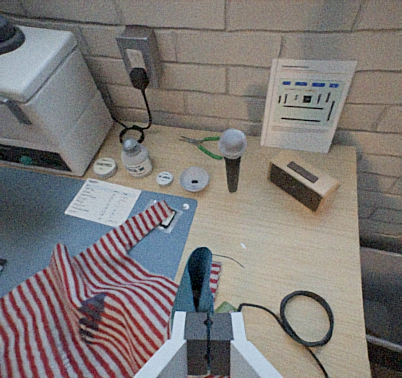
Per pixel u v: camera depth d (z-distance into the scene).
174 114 0.819
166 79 0.730
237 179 0.639
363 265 1.059
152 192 0.700
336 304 0.526
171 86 0.743
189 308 0.160
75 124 0.689
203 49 0.641
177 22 0.610
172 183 0.712
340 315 0.516
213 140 0.779
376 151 0.747
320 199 0.579
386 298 1.206
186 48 0.650
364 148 0.748
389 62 0.573
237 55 0.632
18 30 0.624
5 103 0.544
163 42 0.653
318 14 0.535
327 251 0.580
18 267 0.627
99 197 0.707
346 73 0.598
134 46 0.622
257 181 0.690
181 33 0.626
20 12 0.698
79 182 0.741
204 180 0.692
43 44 0.615
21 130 0.633
